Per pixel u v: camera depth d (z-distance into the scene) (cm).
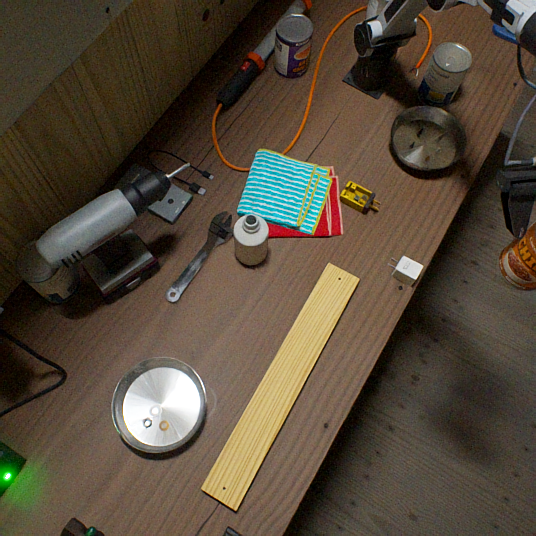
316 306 93.1
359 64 108.6
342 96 112.8
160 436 85.3
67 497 82.9
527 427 174.8
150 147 107.4
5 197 81.2
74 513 82.1
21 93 69.0
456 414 176.1
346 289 94.4
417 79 114.7
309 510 164.7
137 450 85.6
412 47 118.1
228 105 109.1
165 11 93.1
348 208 102.7
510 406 177.3
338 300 93.6
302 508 164.9
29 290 95.6
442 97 108.5
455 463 170.3
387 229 101.1
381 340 92.9
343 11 121.9
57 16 67.8
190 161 106.2
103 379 89.8
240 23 120.1
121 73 91.0
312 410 88.3
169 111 110.8
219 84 113.6
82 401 88.4
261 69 112.5
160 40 96.3
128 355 91.4
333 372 90.7
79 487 83.5
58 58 71.7
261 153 105.0
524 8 64.1
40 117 79.0
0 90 65.7
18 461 82.2
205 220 101.3
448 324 187.7
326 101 112.2
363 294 96.1
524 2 64.8
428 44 117.6
